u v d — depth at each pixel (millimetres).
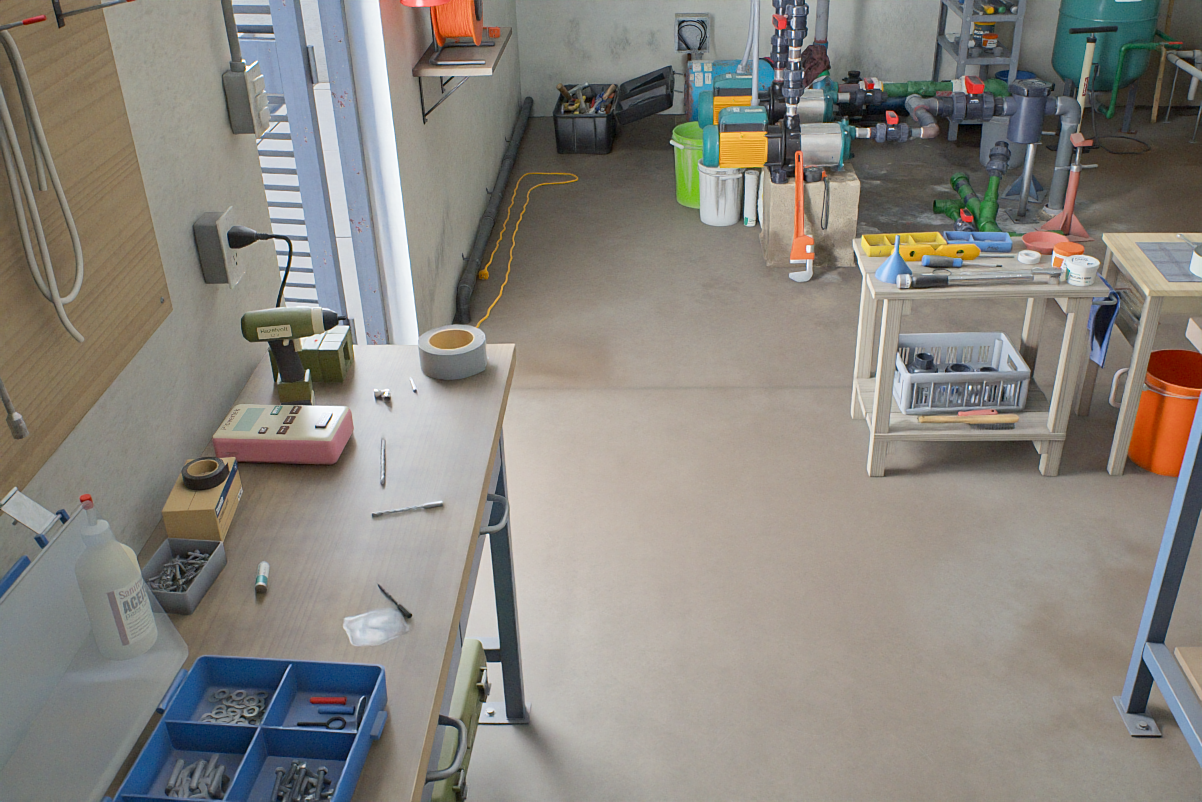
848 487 3161
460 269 4297
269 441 1734
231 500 1633
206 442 1865
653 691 2508
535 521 3066
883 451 3159
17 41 1287
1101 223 4766
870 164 5493
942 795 2242
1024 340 3330
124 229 1544
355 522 1620
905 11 5989
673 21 6059
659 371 3768
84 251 1436
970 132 5879
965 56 5569
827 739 2375
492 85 5169
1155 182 5168
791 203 4347
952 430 3135
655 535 2997
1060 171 4724
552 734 2408
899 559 2881
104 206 1489
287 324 1793
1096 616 2677
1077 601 2725
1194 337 2014
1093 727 2382
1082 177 5252
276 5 3009
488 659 2363
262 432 1742
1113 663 2542
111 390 1541
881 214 4925
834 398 3583
